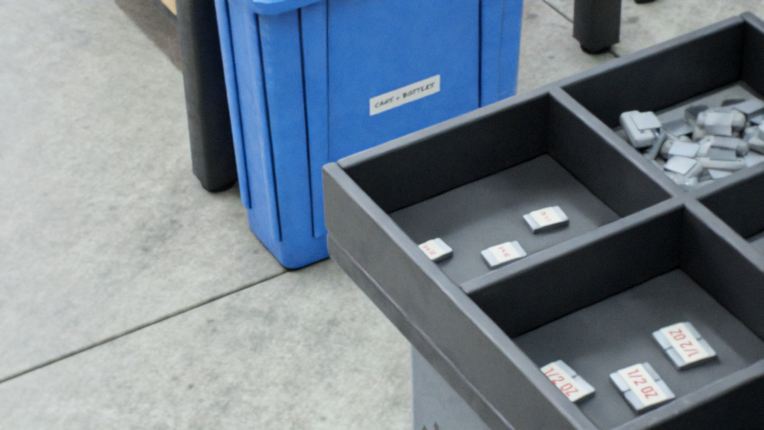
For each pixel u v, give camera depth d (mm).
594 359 845
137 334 2175
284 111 2102
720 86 1012
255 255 2283
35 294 2236
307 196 2192
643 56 968
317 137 2141
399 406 2070
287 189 2172
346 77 2120
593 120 924
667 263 886
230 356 2142
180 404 2082
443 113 2233
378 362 2127
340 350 2145
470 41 2190
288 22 2032
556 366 836
